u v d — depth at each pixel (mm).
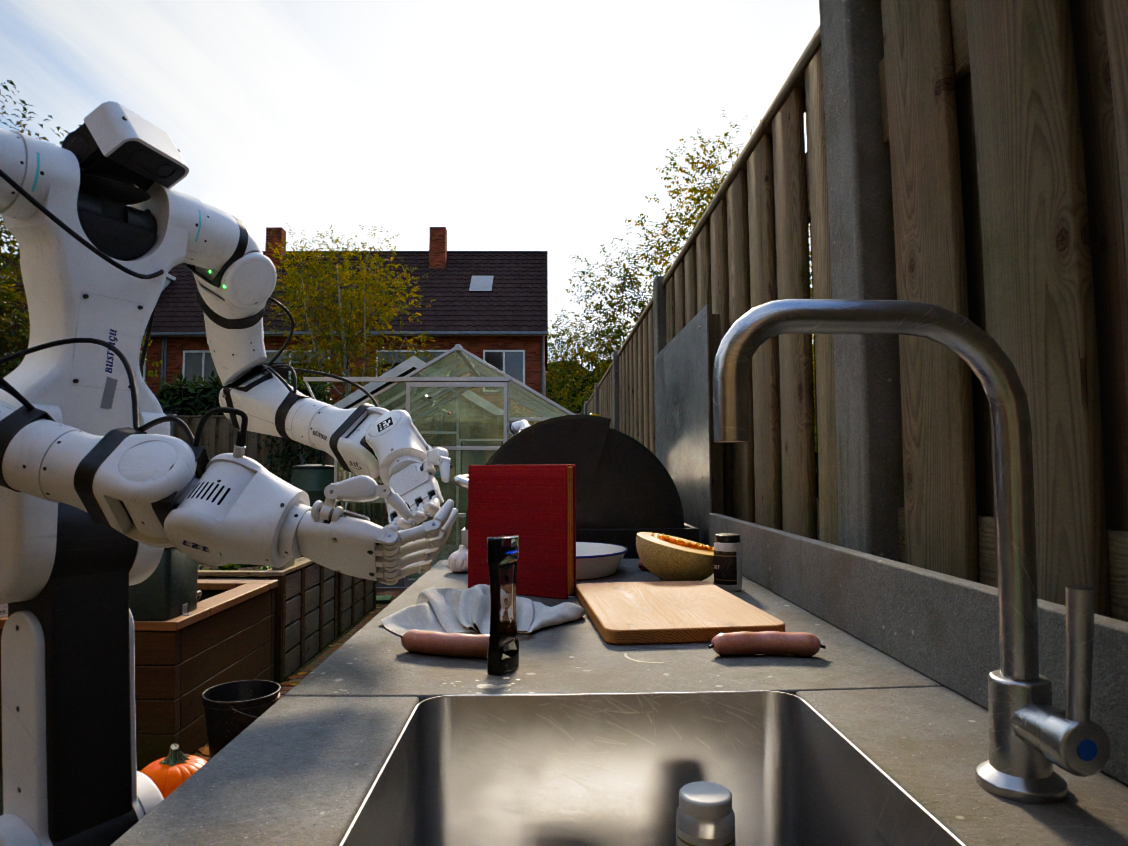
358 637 853
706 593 1048
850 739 526
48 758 836
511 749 630
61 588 865
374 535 686
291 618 3847
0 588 820
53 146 847
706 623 846
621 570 1413
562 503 1112
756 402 1501
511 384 7487
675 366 2050
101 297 899
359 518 707
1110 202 577
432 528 705
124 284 925
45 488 704
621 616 890
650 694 637
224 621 3032
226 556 691
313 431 1188
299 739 527
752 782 634
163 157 933
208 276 1115
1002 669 443
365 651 788
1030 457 441
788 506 1300
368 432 1105
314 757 494
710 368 1695
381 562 706
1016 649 435
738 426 437
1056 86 595
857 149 953
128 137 869
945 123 773
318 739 528
